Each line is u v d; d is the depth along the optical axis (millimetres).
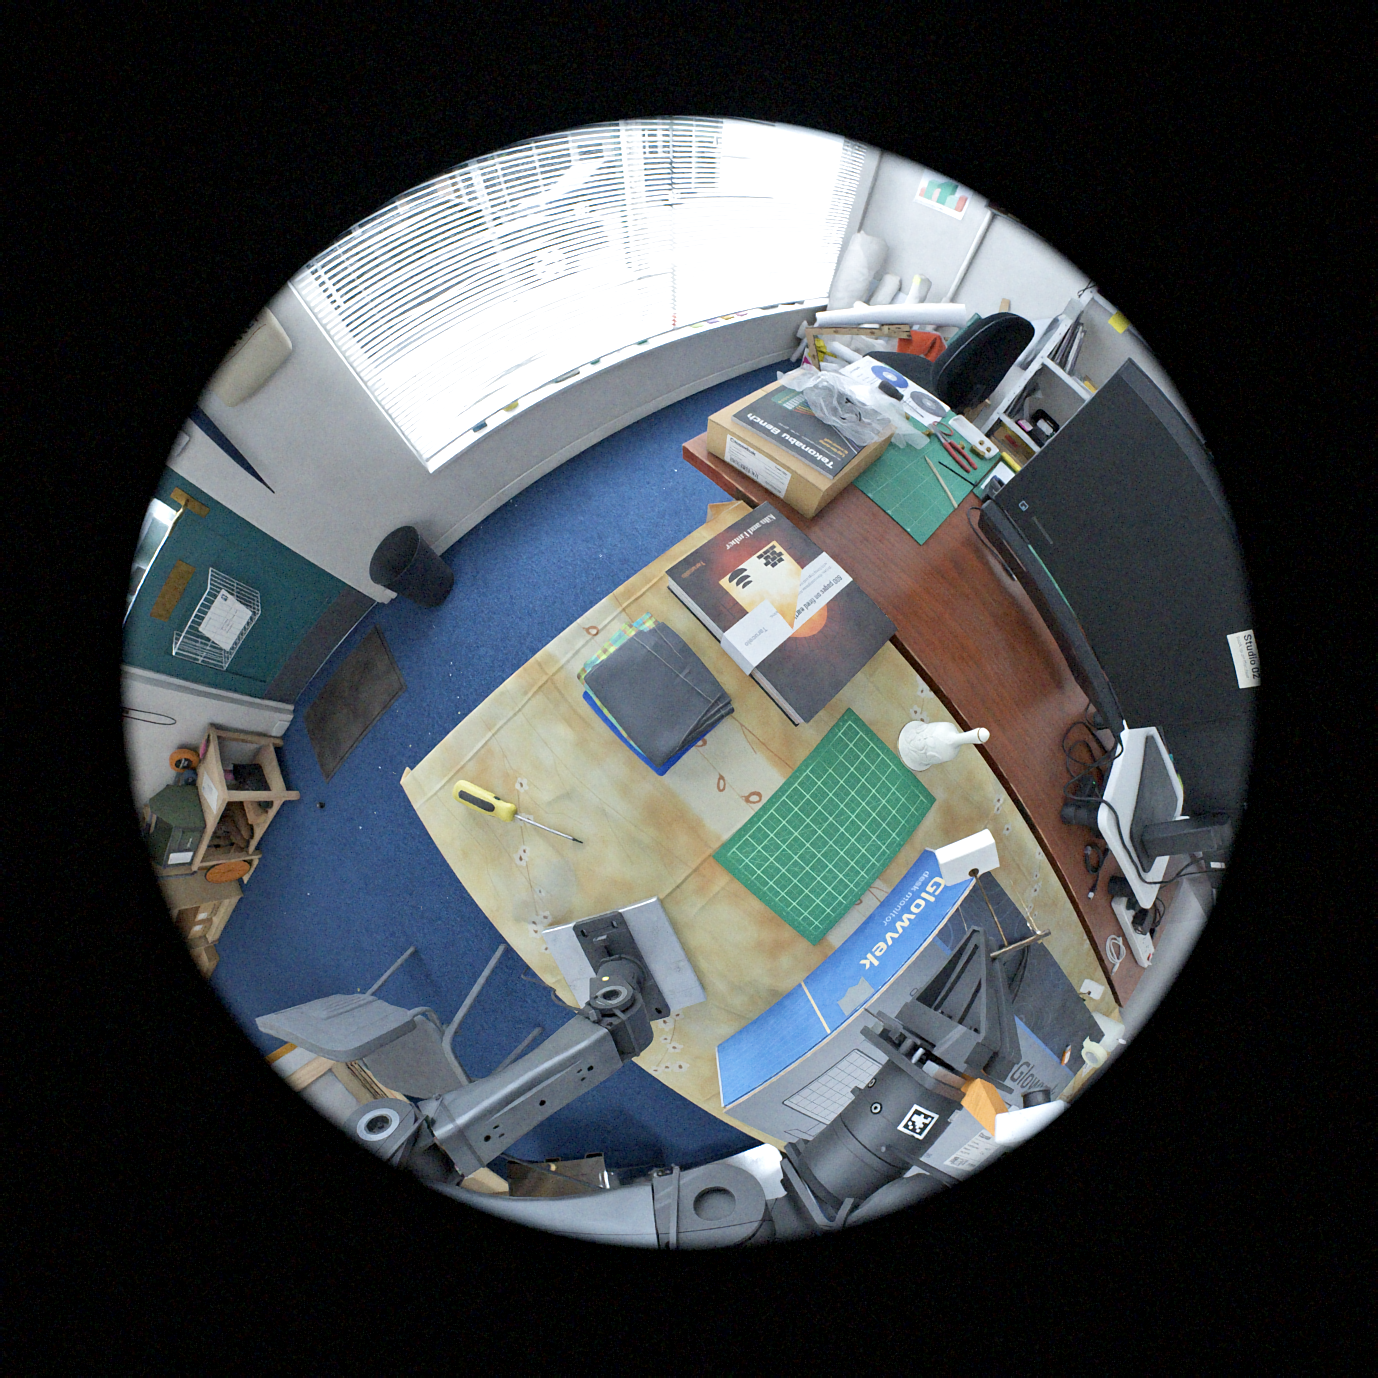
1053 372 860
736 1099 261
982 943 155
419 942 1014
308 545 828
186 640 545
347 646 1297
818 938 422
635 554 1387
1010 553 401
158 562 331
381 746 1197
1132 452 148
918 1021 135
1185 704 184
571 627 523
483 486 1305
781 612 480
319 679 1258
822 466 487
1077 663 363
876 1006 285
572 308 825
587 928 403
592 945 397
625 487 1470
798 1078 262
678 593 523
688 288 972
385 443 819
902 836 455
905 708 501
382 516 1025
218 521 481
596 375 1204
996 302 807
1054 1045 230
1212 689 143
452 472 1133
